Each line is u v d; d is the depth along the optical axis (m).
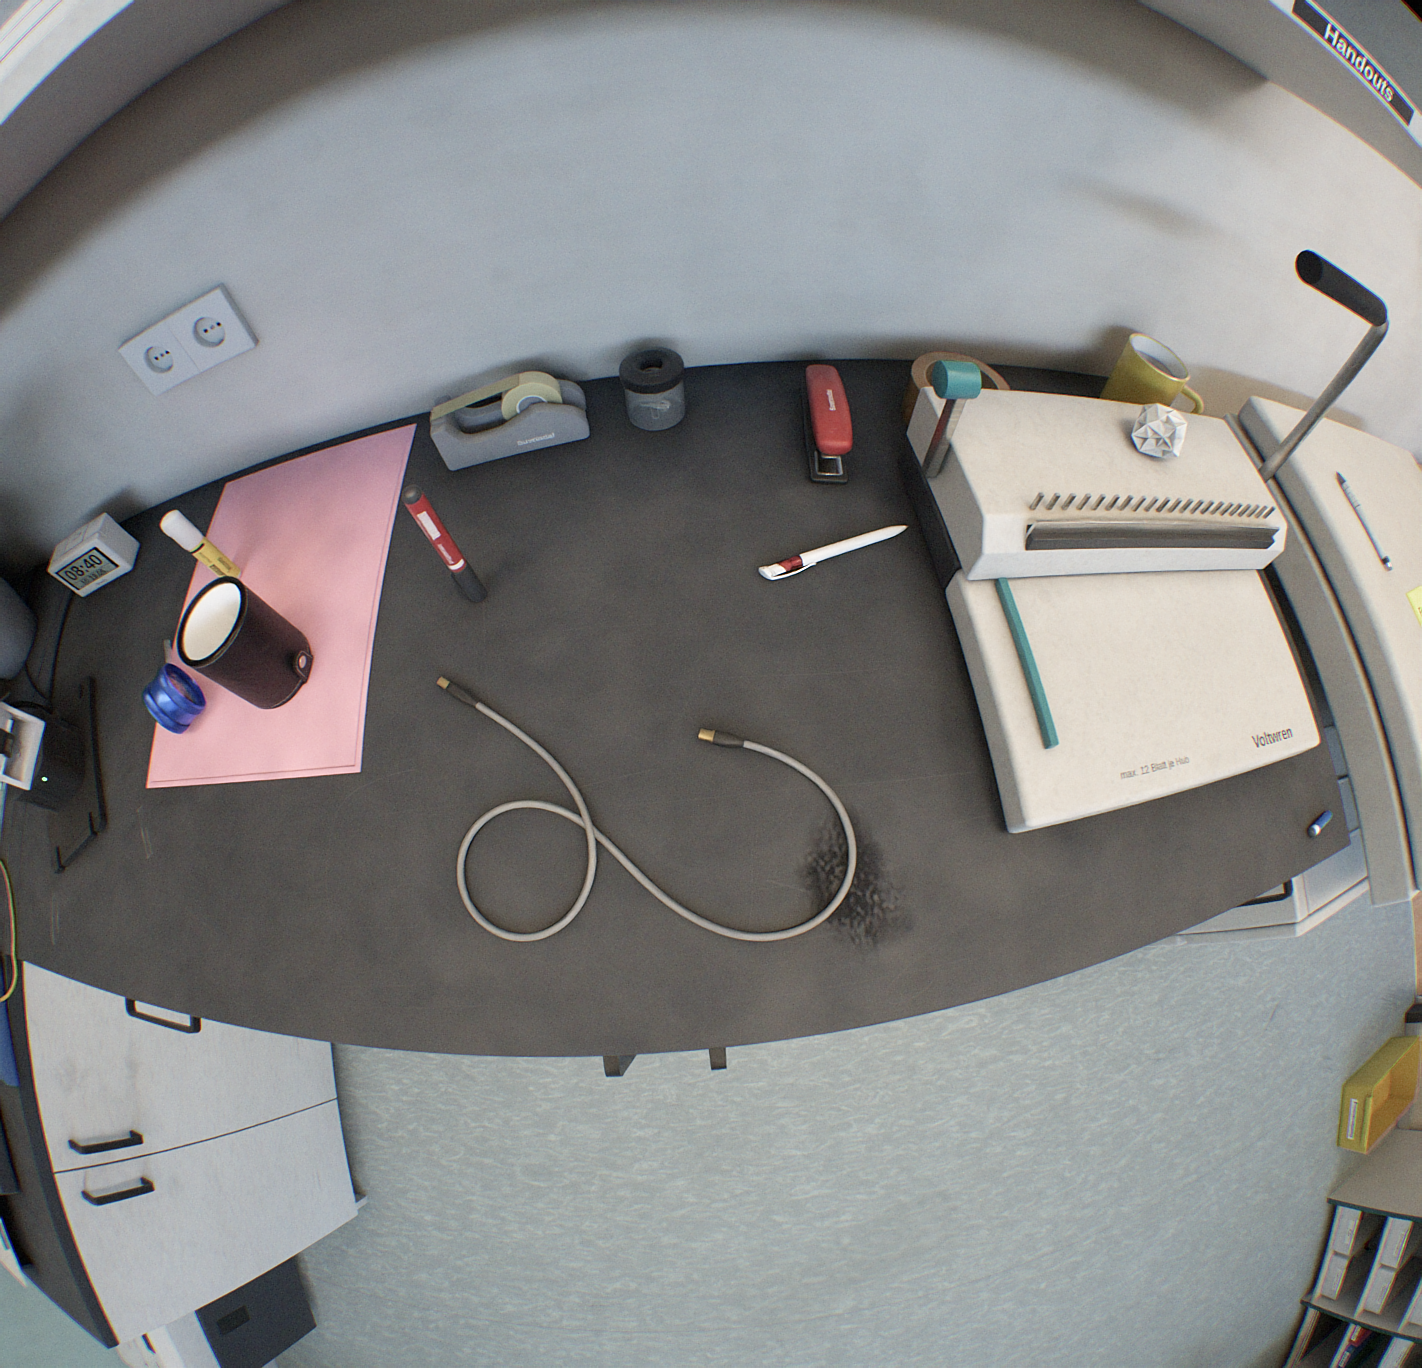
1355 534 0.368
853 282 0.481
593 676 0.444
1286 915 0.463
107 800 0.418
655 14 0.229
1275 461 0.372
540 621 0.464
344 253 0.372
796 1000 0.354
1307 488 0.400
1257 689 0.372
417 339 0.483
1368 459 0.419
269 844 0.402
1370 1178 0.543
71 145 0.117
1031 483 0.373
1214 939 0.598
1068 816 0.350
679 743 0.423
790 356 0.570
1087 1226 0.847
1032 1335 0.722
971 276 0.466
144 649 0.482
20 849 0.394
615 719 0.431
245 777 0.422
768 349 0.560
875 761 0.412
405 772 0.422
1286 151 0.203
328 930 0.377
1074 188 0.348
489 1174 0.999
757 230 0.426
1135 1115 0.951
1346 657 0.382
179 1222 0.424
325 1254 0.867
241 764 0.427
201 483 0.570
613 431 0.539
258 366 0.451
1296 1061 0.902
